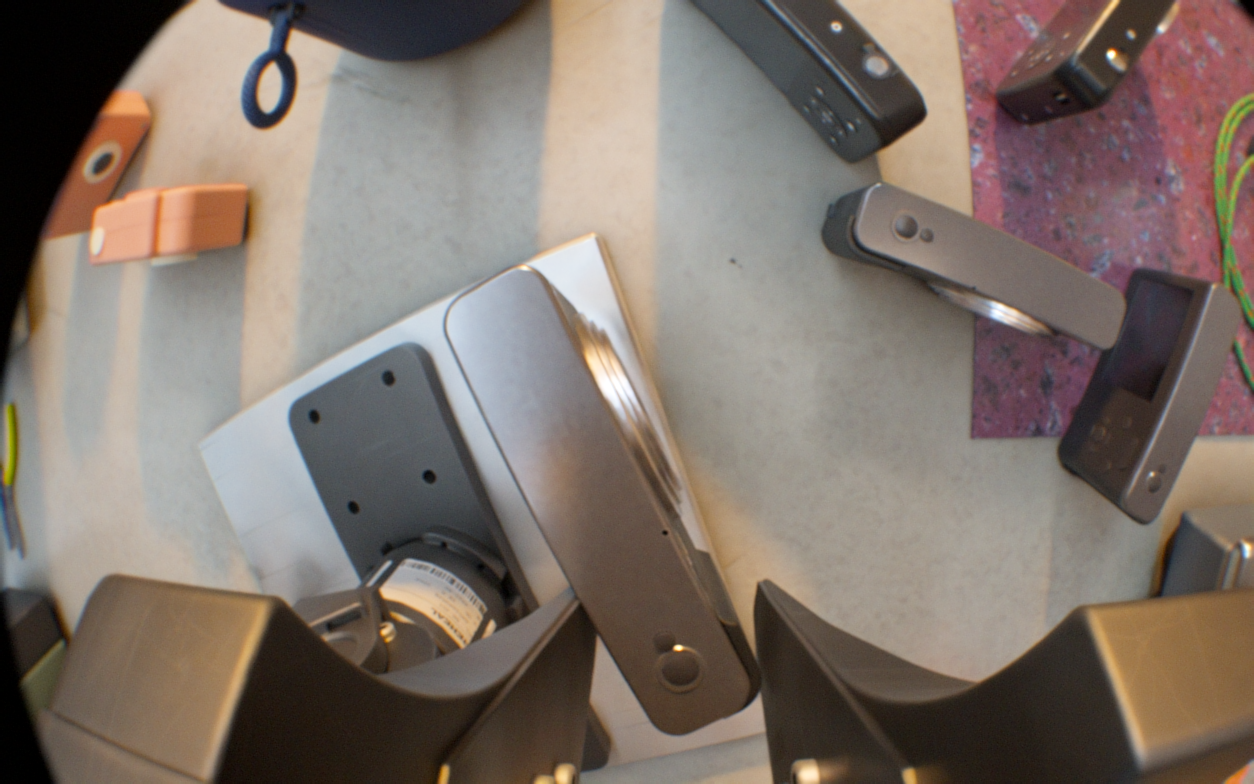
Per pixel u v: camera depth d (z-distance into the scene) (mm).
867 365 239
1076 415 239
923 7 186
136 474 255
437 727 52
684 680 122
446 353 227
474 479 239
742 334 235
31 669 245
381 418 226
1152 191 206
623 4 189
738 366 240
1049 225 215
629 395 123
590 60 198
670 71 200
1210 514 231
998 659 287
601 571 118
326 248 220
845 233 173
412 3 130
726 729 287
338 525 242
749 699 128
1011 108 189
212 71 181
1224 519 225
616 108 205
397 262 224
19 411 237
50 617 280
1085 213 212
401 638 160
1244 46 167
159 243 165
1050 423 244
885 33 192
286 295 226
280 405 233
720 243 224
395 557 224
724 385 242
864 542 265
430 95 200
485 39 192
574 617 113
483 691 66
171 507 262
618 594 119
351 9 116
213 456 241
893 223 168
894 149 209
